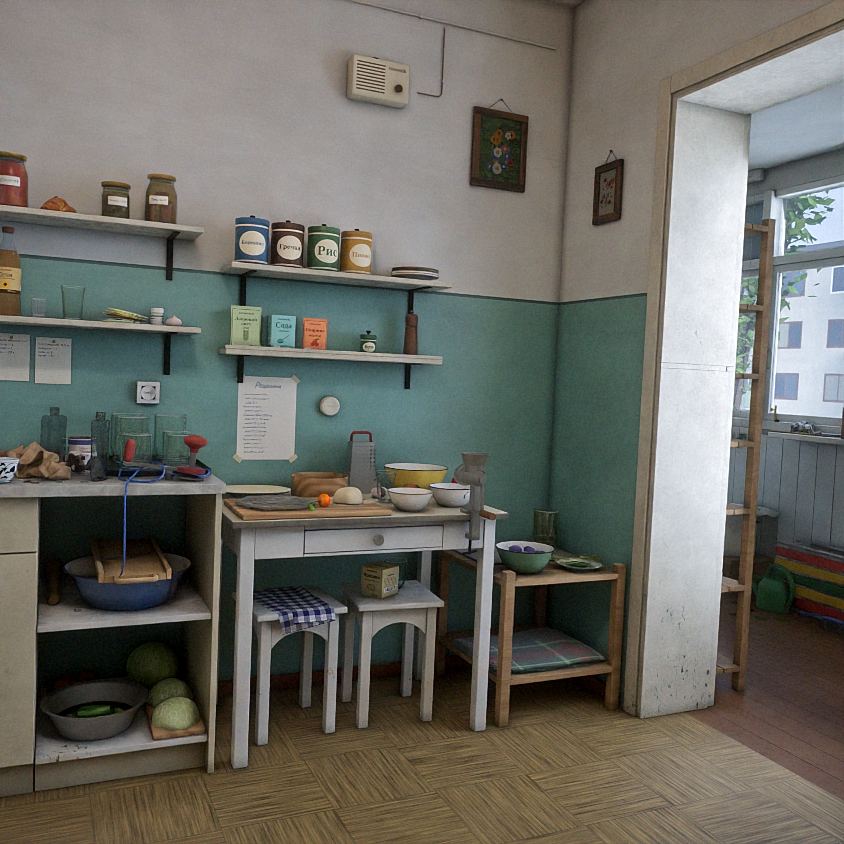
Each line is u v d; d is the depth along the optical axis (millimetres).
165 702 2436
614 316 3100
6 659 2157
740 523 4706
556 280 3430
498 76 3258
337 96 2998
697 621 3003
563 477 3391
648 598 2903
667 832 2189
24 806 2178
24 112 2592
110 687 2544
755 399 3177
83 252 2689
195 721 2430
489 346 3323
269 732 2687
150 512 2830
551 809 2281
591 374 3226
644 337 2940
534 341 3407
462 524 2688
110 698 2532
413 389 3200
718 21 2636
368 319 3105
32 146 2608
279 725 2743
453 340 3256
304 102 2951
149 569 2343
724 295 2951
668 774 2517
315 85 2963
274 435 2987
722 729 2867
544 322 3421
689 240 2870
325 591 3109
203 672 2490
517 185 3303
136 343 2774
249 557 2404
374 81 2979
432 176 3172
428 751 2601
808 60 2430
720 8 2629
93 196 2690
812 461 4597
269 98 2899
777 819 2280
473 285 3275
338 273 2836
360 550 2557
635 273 2992
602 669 2967
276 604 2666
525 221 3352
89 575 2517
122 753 2343
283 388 2989
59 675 2746
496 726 2810
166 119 2765
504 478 3393
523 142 3301
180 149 2790
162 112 2759
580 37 3335
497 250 3308
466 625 3367
